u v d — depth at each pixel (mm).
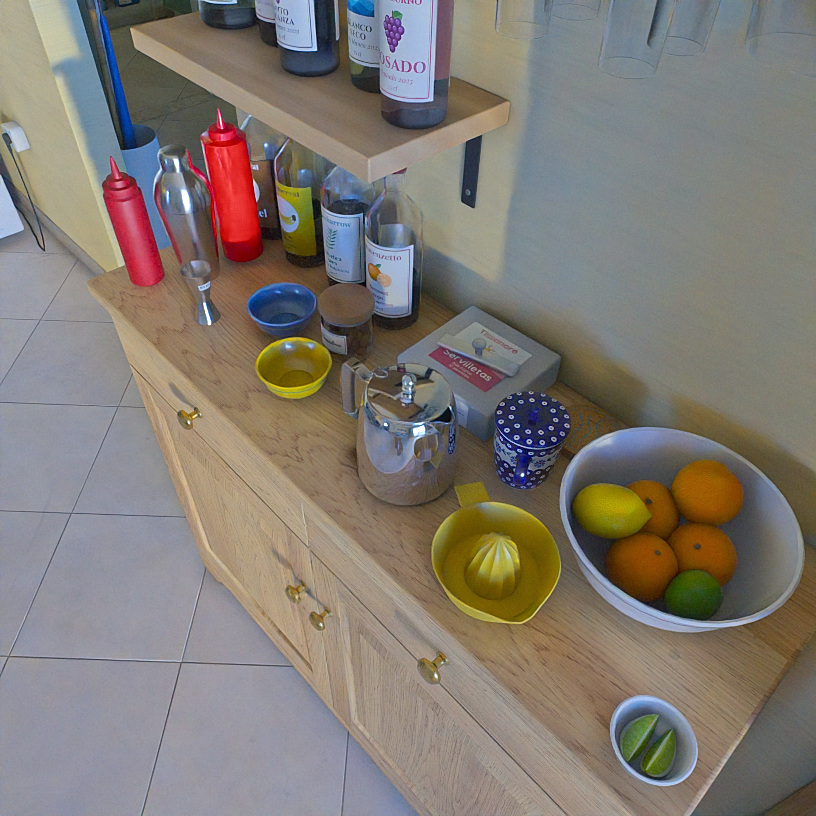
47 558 1786
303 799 1419
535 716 670
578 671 702
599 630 733
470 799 1039
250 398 953
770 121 618
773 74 598
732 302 734
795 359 714
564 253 871
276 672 1598
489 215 935
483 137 874
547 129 797
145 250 1074
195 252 1078
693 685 695
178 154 983
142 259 1081
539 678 696
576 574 778
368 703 1214
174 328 1050
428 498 827
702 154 678
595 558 767
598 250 830
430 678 792
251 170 1123
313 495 843
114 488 1944
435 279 1094
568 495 739
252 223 1132
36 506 1895
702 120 662
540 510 837
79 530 1846
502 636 725
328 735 1506
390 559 785
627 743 633
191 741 1490
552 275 905
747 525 760
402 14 669
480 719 829
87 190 2192
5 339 2359
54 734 1492
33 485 1943
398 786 1372
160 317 1067
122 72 3940
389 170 735
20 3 1815
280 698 1558
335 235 1033
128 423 2112
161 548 1815
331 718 1531
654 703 649
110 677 1580
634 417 924
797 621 746
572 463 751
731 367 775
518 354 952
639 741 630
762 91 611
